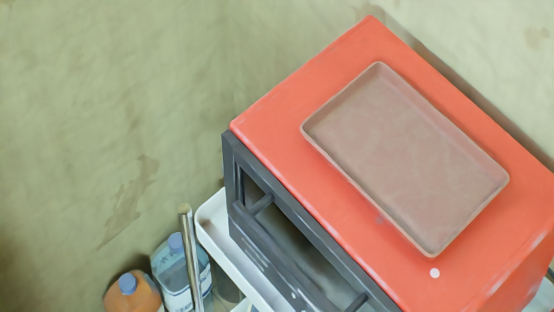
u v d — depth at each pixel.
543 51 0.971
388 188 0.955
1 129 1.293
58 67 1.310
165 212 1.768
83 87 1.377
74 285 1.675
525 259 0.919
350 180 0.943
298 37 1.398
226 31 1.572
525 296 1.054
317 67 1.054
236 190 1.061
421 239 0.921
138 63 1.443
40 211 1.472
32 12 1.209
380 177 0.963
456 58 1.104
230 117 1.745
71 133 1.418
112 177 1.569
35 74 1.282
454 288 0.895
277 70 1.511
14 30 1.203
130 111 1.500
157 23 1.421
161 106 1.557
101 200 1.584
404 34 1.168
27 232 1.477
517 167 0.976
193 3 1.459
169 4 1.416
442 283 0.898
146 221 1.735
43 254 1.546
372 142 0.988
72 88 1.359
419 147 0.985
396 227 0.913
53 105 1.349
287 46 1.441
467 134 1.001
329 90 1.035
